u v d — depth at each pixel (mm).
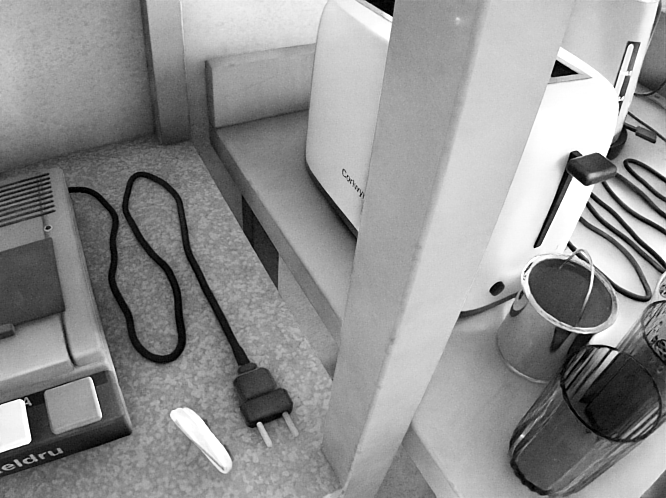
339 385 267
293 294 949
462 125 133
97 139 568
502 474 331
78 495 298
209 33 548
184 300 420
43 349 312
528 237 376
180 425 276
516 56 124
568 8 121
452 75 125
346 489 320
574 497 319
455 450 343
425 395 374
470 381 385
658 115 753
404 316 189
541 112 306
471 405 370
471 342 411
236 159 563
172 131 566
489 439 350
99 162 545
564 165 337
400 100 149
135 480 311
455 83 125
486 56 120
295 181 542
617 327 431
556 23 123
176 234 474
